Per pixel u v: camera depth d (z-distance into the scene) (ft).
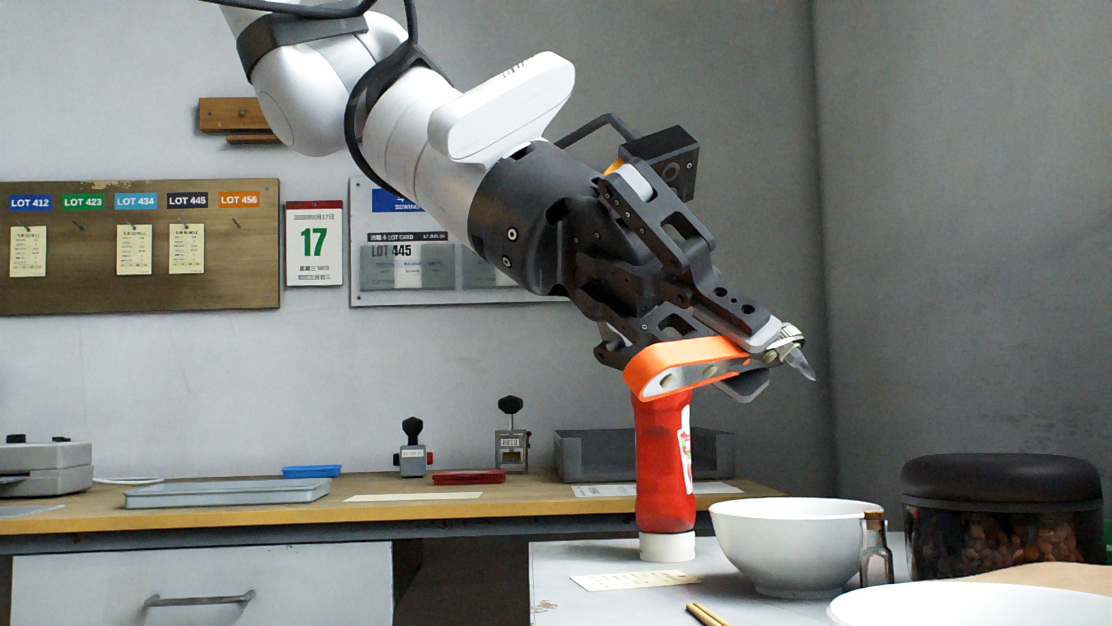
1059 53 3.381
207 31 6.031
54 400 5.796
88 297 5.802
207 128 5.896
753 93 6.102
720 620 1.966
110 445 5.781
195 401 5.820
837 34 5.676
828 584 2.223
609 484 4.488
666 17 6.131
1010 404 3.764
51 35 5.998
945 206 4.288
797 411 5.925
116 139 5.951
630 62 6.096
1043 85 3.484
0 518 3.844
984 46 3.911
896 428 4.909
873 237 5.162
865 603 1.351
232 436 5.807
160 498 4.002
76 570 3.814
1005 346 3.790
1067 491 2.022
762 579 2.255
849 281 5.552
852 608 1.326
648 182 1.521
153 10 6.033
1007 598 1.372
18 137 5.934
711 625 1.948
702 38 6.125
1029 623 1.350
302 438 5.818
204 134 5.971
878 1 5.031
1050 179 3.449
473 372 5.886
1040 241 3.522
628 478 4.589
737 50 6.125
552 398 5.886
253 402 5.829
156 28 6.023
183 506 4.005
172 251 5.829
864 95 5.254
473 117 1.596
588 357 5.916
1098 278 3.180
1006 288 3.771
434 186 1.766
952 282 4.235
